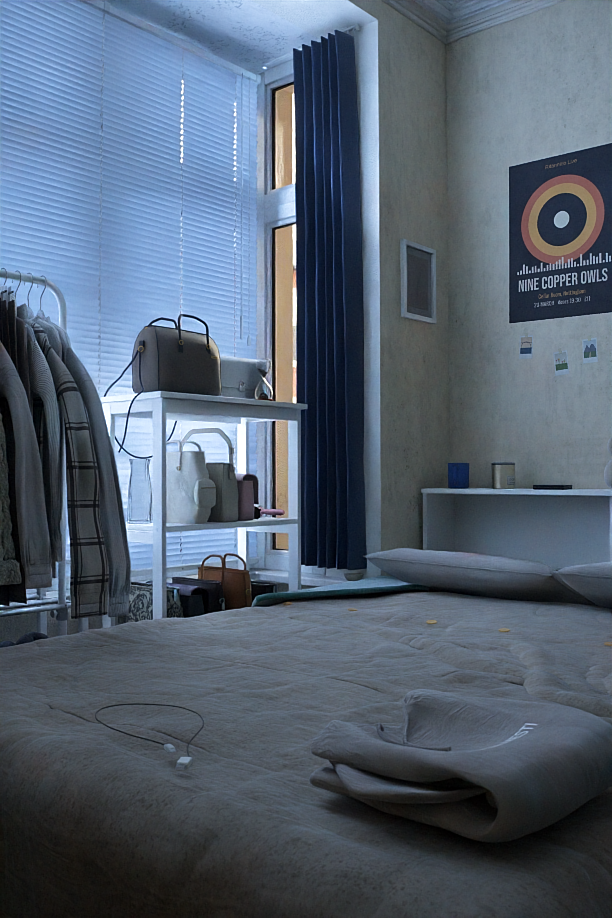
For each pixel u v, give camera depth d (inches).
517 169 125.48
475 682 61.63
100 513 84.20
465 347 131.20
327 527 120.74
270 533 134.97
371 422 120.45
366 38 121.57
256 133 134.33
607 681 60.93
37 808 43.11
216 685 61.22
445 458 132.06
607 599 91.92
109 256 113.20
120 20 114.37
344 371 120.94
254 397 120.74
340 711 55.07
